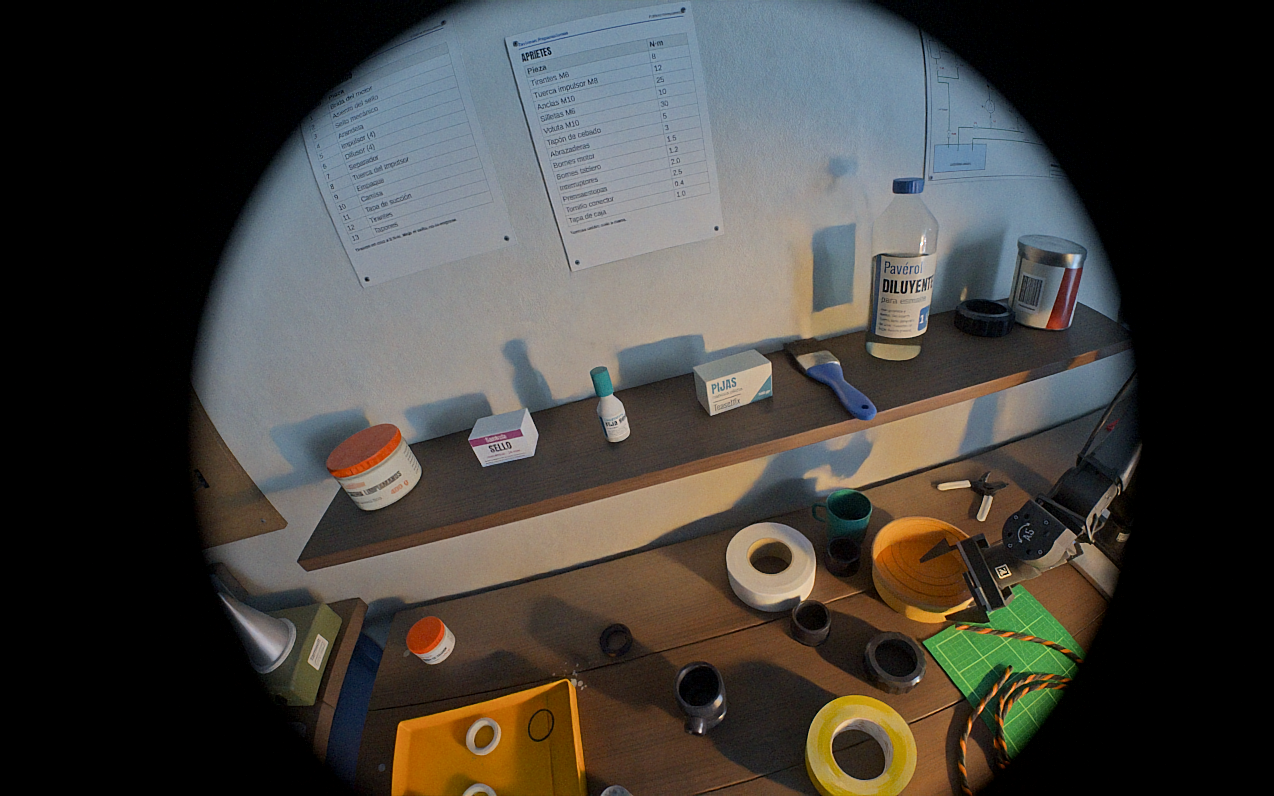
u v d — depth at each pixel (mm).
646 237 541
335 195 438
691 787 507
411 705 656
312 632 662
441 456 591
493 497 493
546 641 724
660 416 572
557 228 517
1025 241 561
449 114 422
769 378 546
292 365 537
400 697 666
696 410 568
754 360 545
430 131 427
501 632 752
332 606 796
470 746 576
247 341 503
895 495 848
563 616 761
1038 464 827
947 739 483
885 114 501
